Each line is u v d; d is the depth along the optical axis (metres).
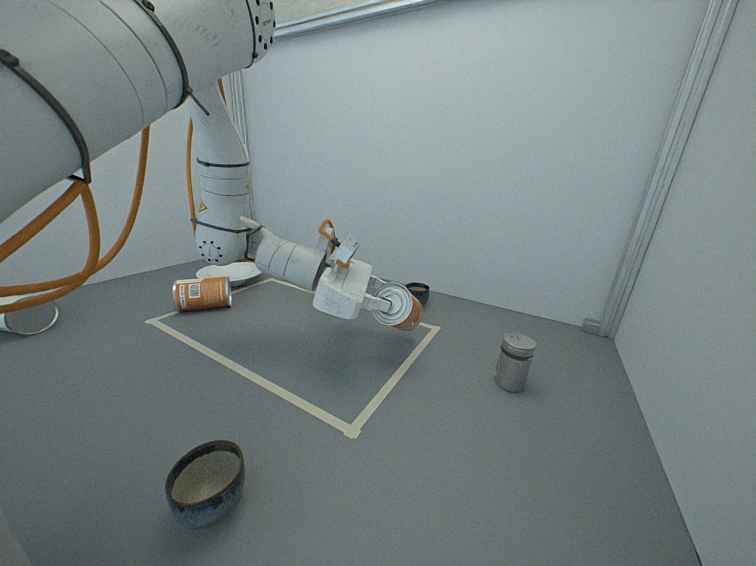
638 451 0.387
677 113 0.522
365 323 0.678
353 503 0.308
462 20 0.668
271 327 0.640
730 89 0.421
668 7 0.514
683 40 0.516
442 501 0.315
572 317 0.721
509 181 0.709
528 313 0.770
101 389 0.443
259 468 0.339
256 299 0.771
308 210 1.049
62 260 0.757
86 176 0.209
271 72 0.968
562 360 0.577
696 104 0.508
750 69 0.383
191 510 0.252
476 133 0.716
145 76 0.223
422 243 0.865
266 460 0.349
